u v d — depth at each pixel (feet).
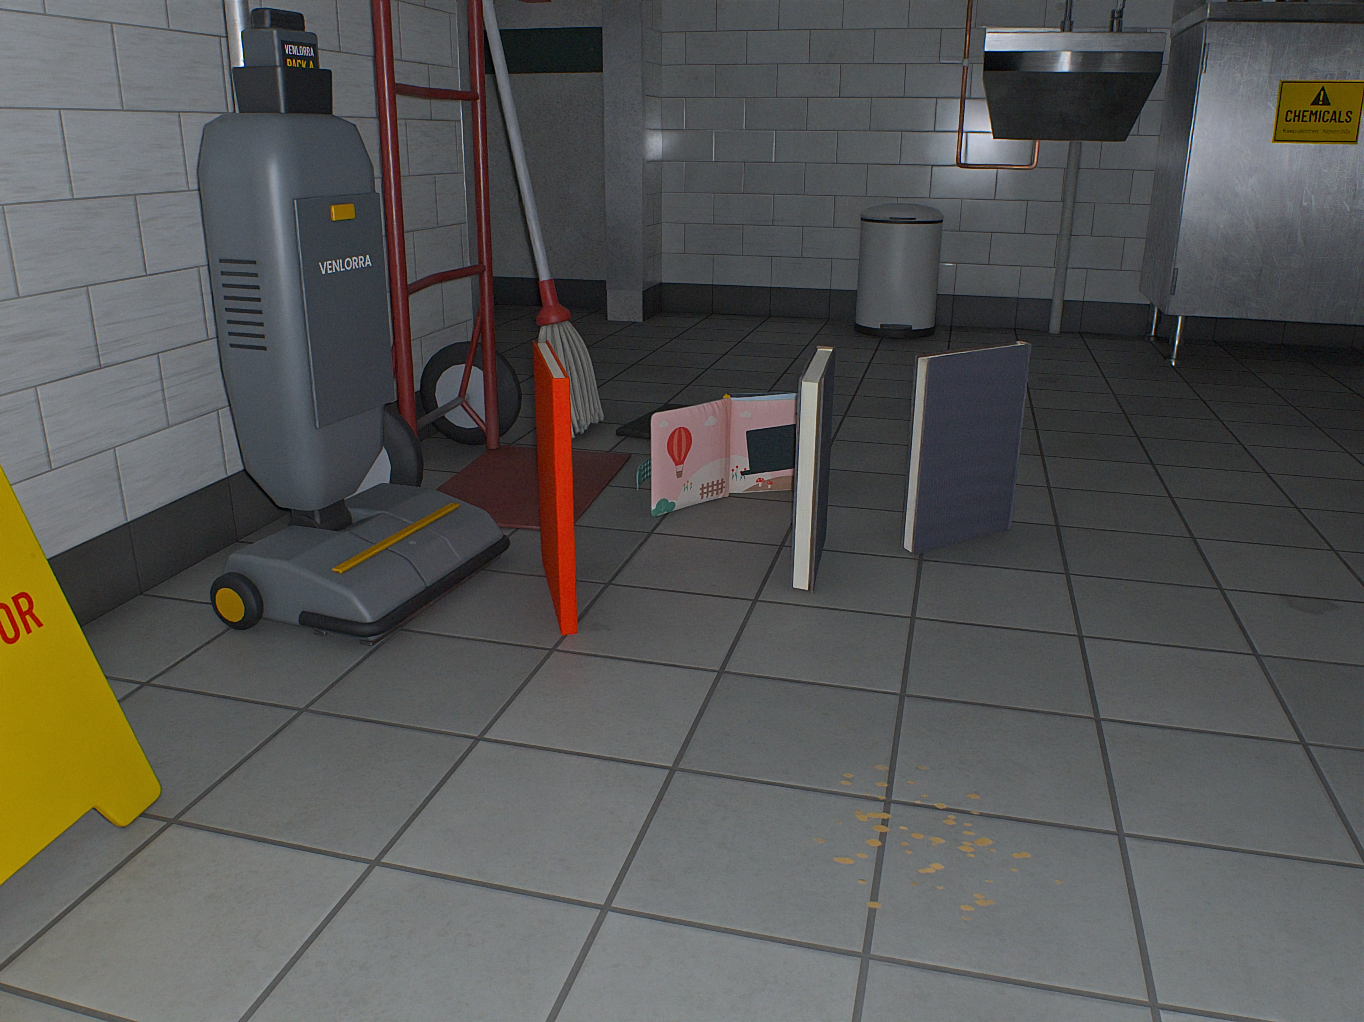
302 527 4.391
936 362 4.653
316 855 2.829
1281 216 8.552
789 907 2.654
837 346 9.976
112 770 2.896
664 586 4.579
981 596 4.494
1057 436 6.967
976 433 4.942
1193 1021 2.288
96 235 4.041
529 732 3.440
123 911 2.602
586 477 5.975
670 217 11.580
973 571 4.756
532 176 11.827
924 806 3.064
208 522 4.836
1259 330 10.410
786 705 3.617
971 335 10.622
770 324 11.149
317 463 4.177
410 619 4.229
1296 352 9.974
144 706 3.565
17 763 2.606
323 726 3.461
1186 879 2.747
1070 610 4.361
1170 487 5.943
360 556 4.161
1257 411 7.689
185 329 4.579
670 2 10.855
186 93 4.435
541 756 3.306
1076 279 10.713
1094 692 3.705
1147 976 2.420
